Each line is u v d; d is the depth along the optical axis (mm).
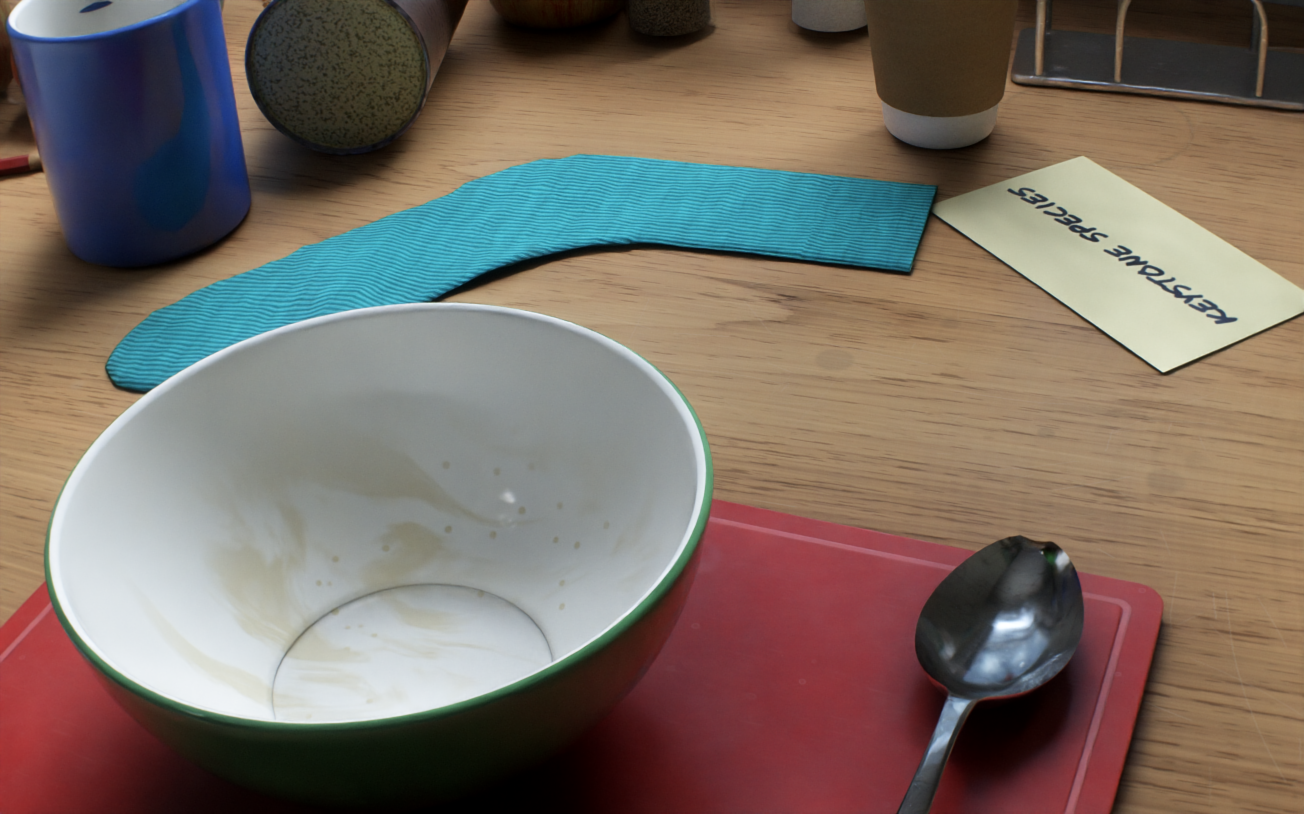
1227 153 630
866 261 572
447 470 435
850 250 578
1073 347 527
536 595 418
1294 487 462
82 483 377
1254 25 691
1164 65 690
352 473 434
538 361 423
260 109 660
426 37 647
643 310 559
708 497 357
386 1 631
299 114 664
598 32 757
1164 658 411
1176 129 649
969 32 603
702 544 353
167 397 405
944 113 625
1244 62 691
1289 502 456
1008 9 607
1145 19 742
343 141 670
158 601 392
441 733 311
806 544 447
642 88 703
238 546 417
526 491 429
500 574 425
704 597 433
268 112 663
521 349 424
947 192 614
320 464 432
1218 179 613
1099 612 418
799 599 430
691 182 624
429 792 329
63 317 582
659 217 604
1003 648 406
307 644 415
